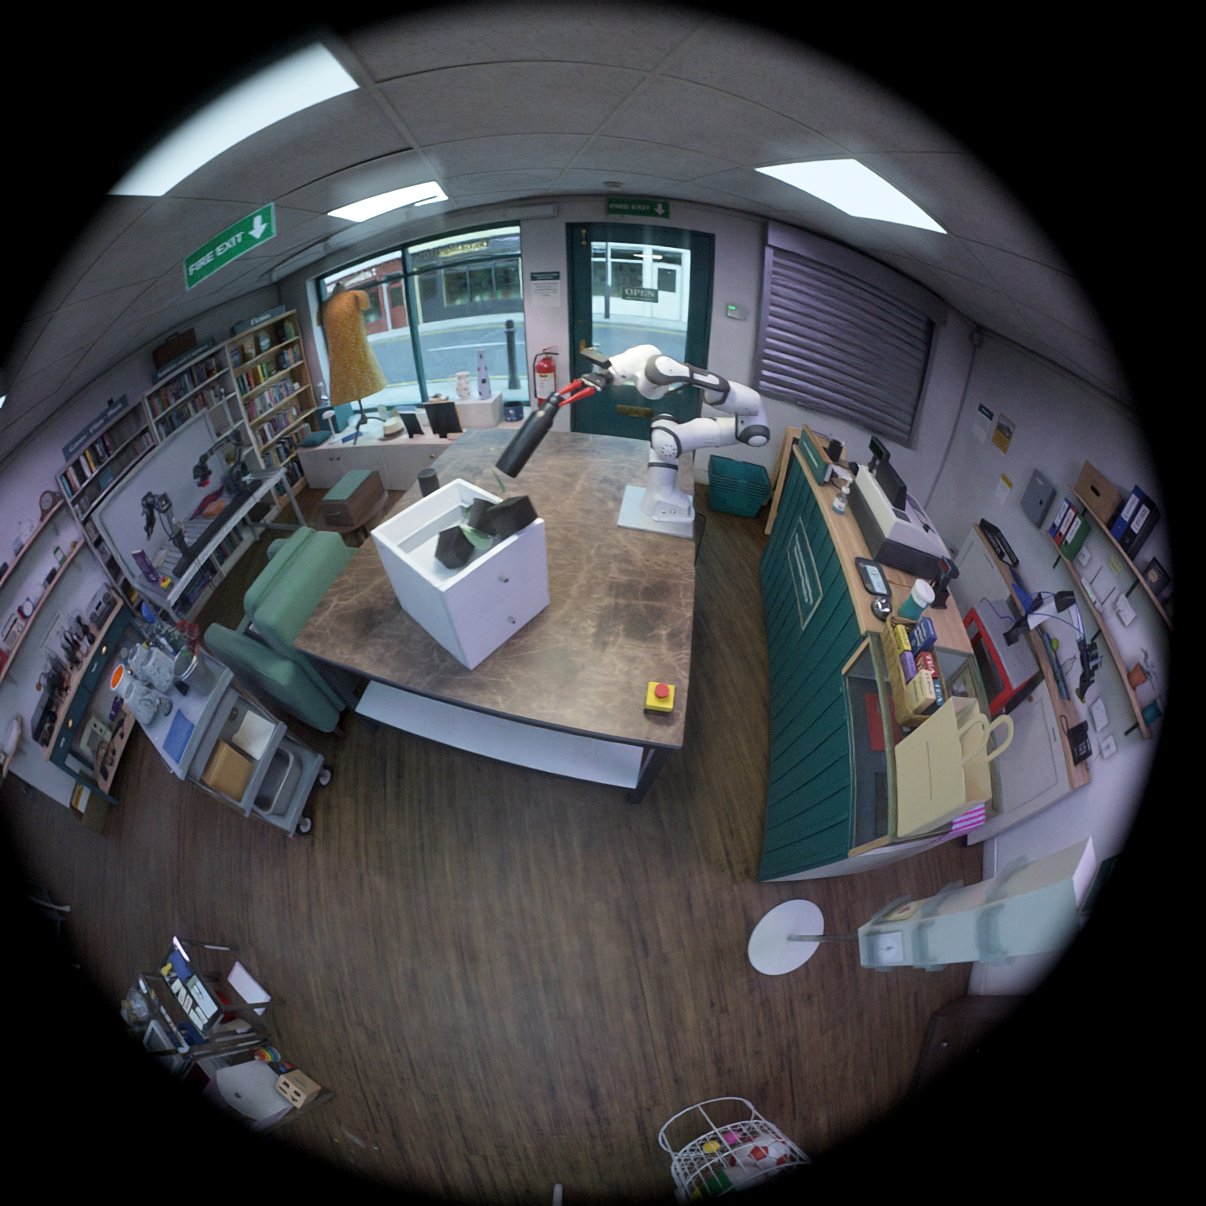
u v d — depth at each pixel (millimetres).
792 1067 417
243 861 1141
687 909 1165
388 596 1339
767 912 1089
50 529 659
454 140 505
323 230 1128
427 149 531
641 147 625
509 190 1315
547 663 1150
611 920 1164
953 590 1670
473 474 1854
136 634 1704
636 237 1737
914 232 427
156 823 1077
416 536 1165
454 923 1145
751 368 2224
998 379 955
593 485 1750
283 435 3081
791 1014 670
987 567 1284
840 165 288
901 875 994
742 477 2768
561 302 2217
